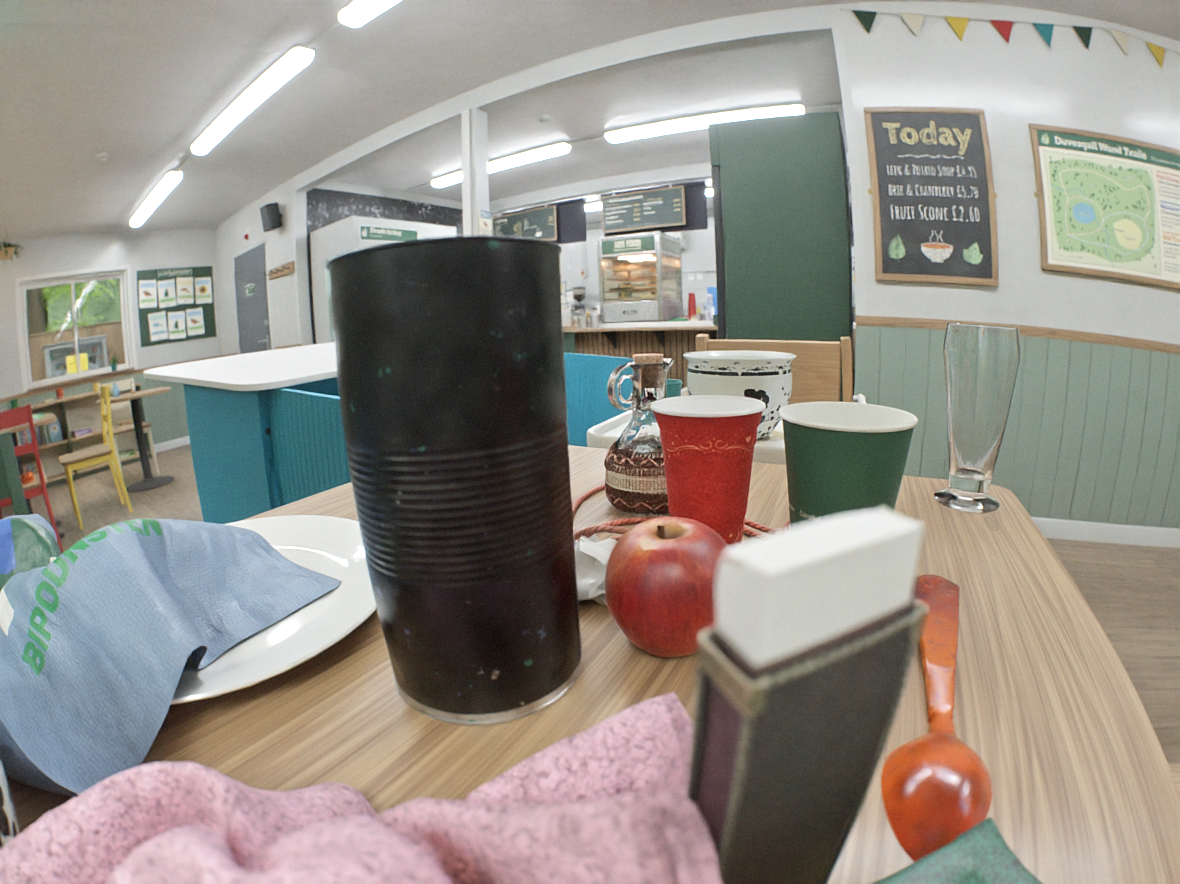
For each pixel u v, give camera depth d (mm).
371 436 182
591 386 2190
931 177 1750
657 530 262
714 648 85
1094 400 1598
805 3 1744
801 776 86
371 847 80
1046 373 1700
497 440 186
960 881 87
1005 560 309
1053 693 173
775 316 2395
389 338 169
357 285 168
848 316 2224
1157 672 845
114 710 155
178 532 265
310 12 1565
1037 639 216
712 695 87
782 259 2310
